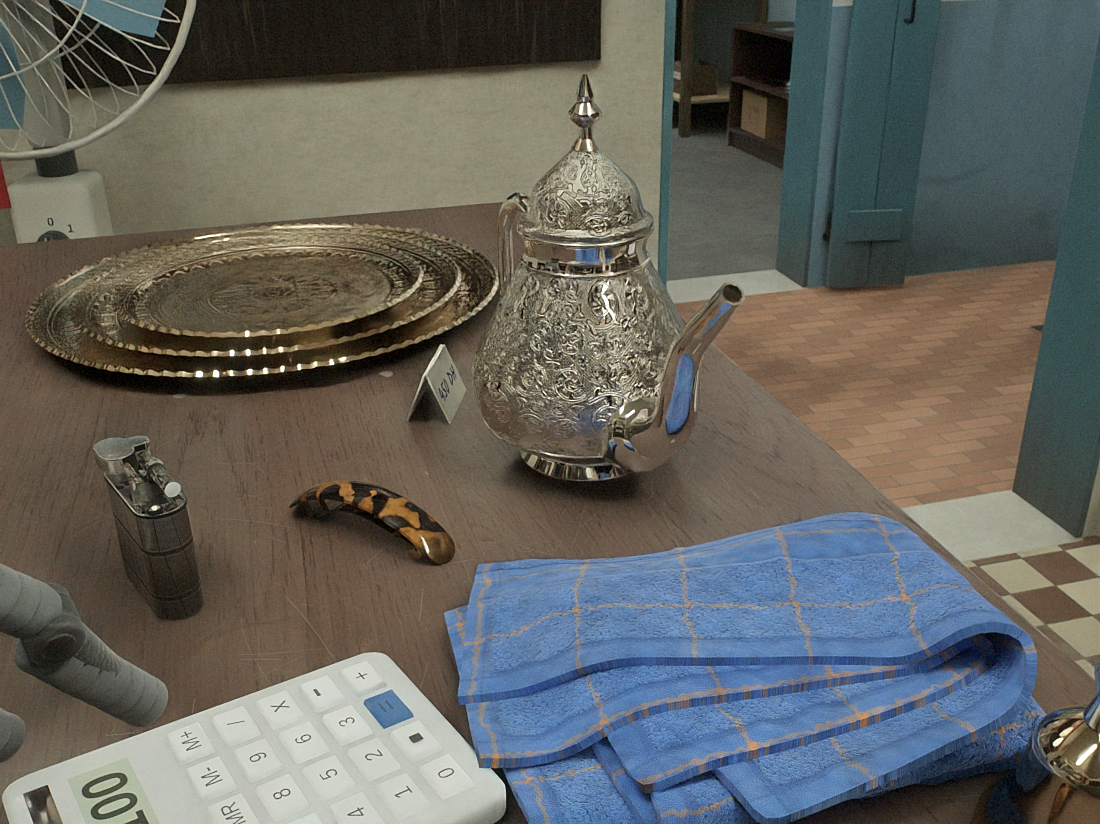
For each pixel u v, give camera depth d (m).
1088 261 2.089
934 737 0.372
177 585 0.476
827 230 3.553
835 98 3.422
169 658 0.459
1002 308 3.464
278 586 0.506
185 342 0.776
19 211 1.199
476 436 0.645
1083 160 2.068
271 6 1.405
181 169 1.468
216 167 1.479
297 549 0.535
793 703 0.390
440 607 0.489
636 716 0.386
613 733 0.387
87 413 0.684
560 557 0.525
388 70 1.476
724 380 0.713
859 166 3.446
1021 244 3.843
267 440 0.645
